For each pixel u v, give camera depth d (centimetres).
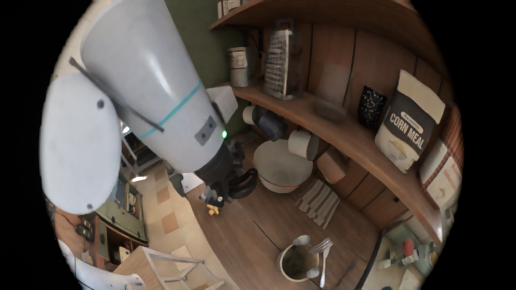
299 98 33.9
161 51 5.3
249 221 40.5
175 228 106.7
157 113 7.3
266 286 23.1
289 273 25.4
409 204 7.0
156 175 162.3
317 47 27.7
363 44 15.3
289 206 43.9
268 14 22.0
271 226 38.7
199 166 13.2
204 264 82.3
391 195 22.0
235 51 35.6
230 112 15.2
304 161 49.5
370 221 31.6
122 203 78.9
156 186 146.9
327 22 18.4
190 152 11.4
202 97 10.8
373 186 29.1
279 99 32.6
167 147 9.7
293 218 40.2
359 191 35.4
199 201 46.1
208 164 15.4
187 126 9.9
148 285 16.3
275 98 33.2
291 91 31.3
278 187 38.6
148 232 94.9
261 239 35.4
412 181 8.7
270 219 40.7
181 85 8.0
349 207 39.0
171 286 55.7
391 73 12.5
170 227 106.4
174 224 110.0
